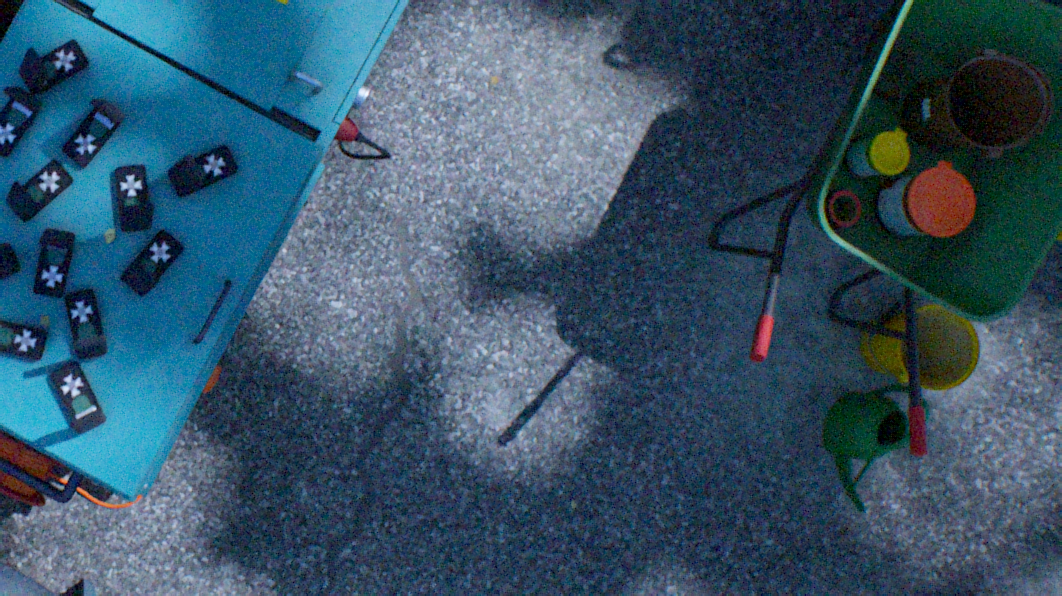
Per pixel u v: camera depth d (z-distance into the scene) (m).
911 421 2.619
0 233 2.178
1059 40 2.669
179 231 2.178
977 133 2.766
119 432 2.156
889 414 3.049
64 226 2.179
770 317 2.639
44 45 2.199
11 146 2.175
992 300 2.614
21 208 2.092
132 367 2.163
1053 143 2.689
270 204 2.180
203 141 2.187
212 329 2.167
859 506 2.876
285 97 2.207
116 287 2.172
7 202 2.143
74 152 2.174
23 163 2.186
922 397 2.895
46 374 2.163
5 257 2.078
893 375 2.961
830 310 3.139
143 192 2.169
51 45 2.199
